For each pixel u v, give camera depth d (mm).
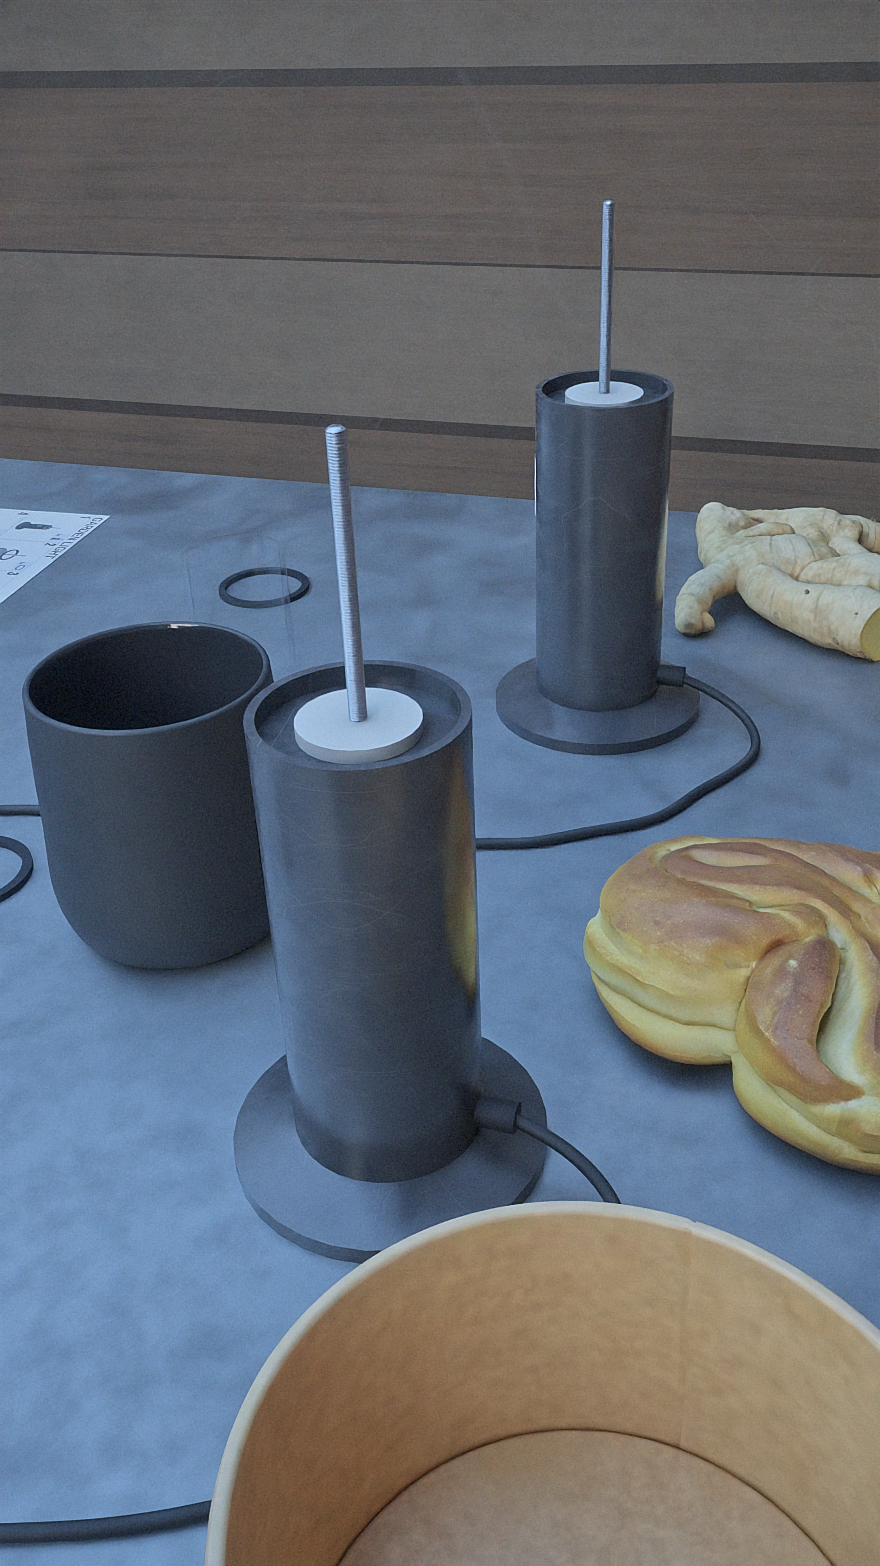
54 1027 500
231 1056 484
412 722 364
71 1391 375
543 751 652
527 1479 339
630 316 916
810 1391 310
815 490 937
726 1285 316
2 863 589
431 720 373
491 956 525
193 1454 358
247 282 985
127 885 493
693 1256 317
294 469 1050
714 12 812
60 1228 422
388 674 390
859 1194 422
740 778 626
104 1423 366
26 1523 340
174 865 489
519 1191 420
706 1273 317
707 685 663
